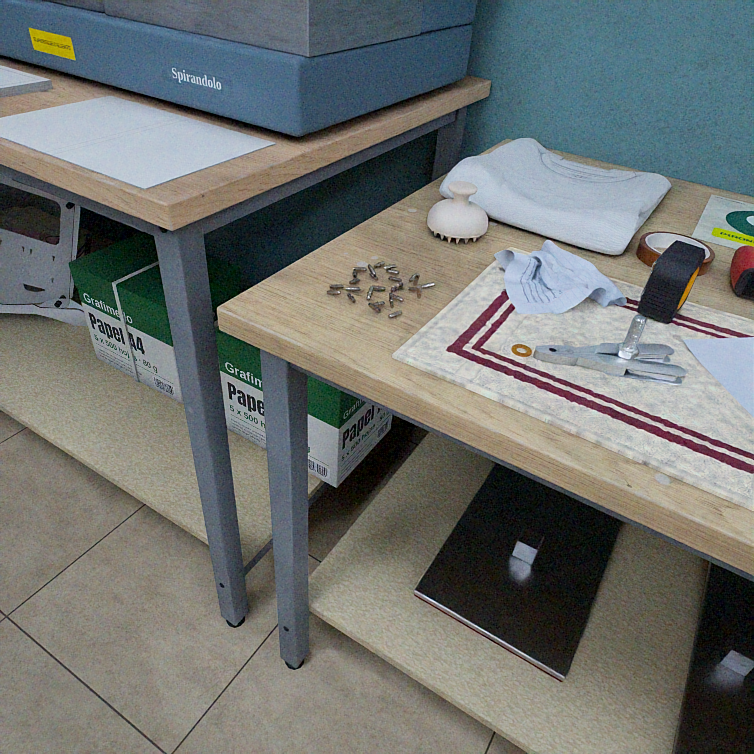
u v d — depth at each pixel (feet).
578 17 3.390
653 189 2.952
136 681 3.563
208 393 2.642
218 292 4.493
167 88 2.683
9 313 5.461
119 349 4.738
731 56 3.114
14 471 4.759
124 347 4.679
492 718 2.982
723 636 3.352
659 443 1.647
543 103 3.718
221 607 3.767
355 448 4.109
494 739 3.450
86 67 2.895
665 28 3.203
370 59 2.657
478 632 3.321
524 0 3.490
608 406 1.760
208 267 4.552
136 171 2.110
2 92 2.713
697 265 2.037
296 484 2.627
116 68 2.791
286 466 2.519
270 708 3.496
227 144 2.411
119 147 2.293
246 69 2.405
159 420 4.495
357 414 3.910
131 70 2.746
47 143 2.272
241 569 3.569
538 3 3.460
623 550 3.851
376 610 3.398
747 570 1.453
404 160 4.432
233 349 3.894
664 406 1.779
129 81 2.788
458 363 1.877
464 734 3.459
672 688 3.165
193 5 2.464
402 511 3.974
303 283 2.232
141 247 4.730
